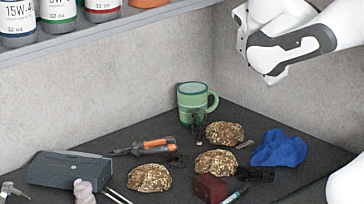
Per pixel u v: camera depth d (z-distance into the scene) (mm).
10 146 2428
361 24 1606
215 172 2354
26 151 2469
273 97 2694
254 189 2295
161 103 2757
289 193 2276
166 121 2672
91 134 2607
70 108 2526
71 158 2361
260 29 1837
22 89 2398
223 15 2756
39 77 2424
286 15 1842
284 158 2391
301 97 2604
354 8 1610
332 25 1654
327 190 1704
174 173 2382
